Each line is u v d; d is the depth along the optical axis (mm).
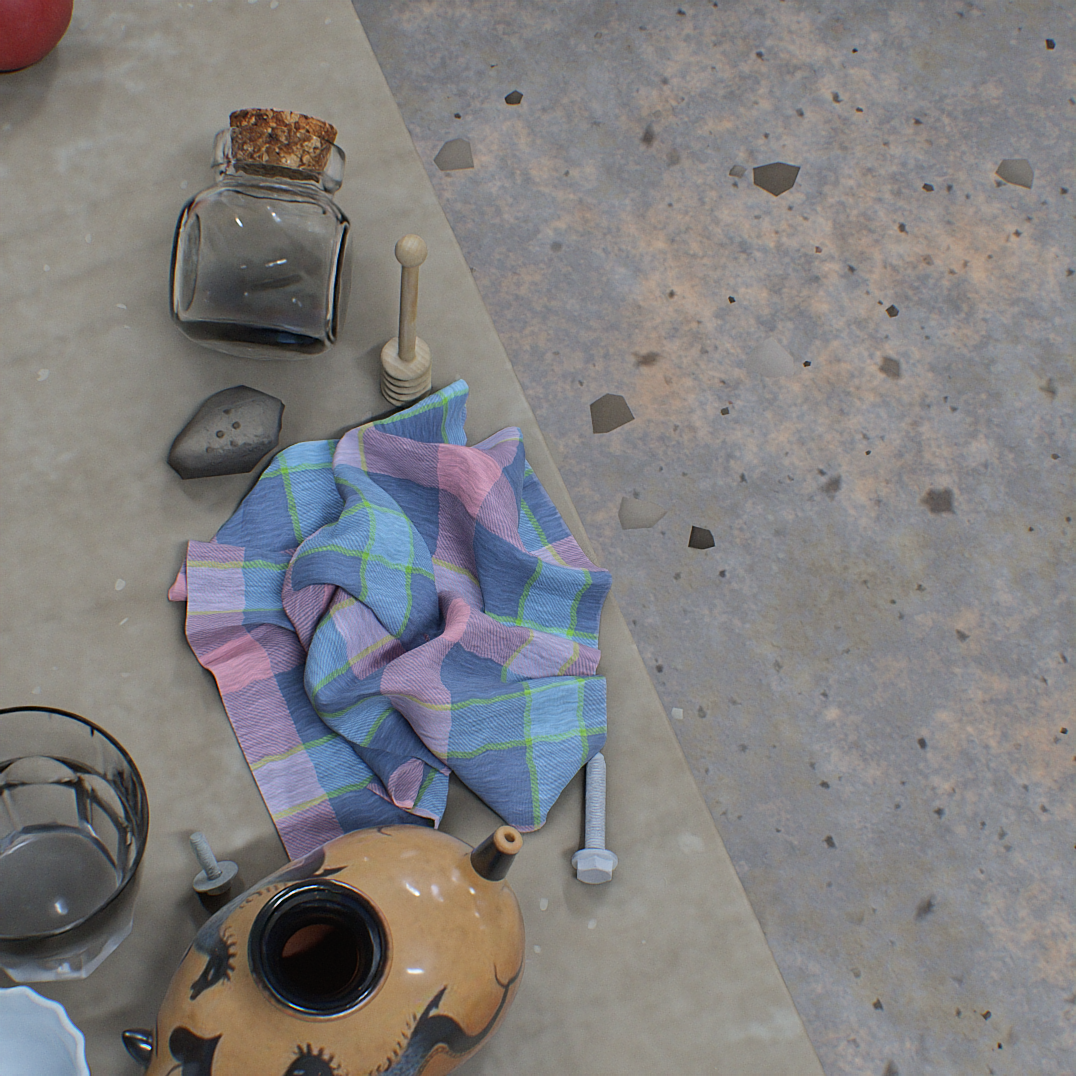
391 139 1209
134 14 1230
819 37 2163
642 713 1100
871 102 2139
